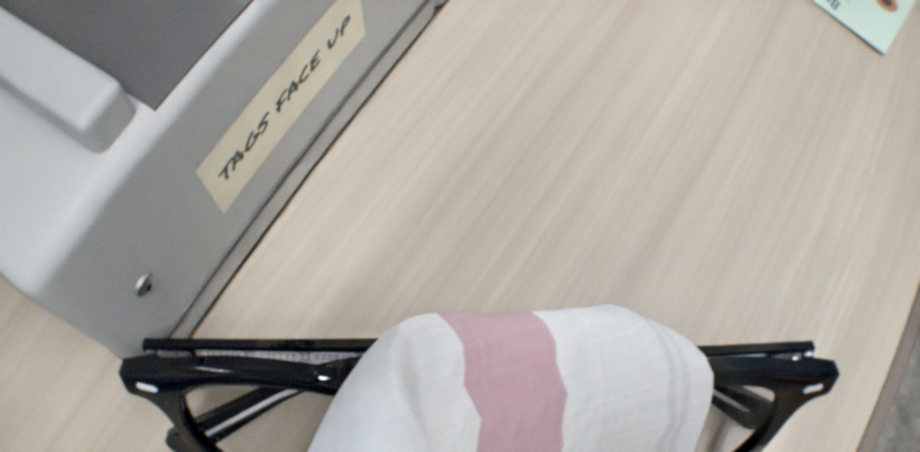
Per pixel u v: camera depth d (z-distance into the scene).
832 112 0.198
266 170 0.154
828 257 0.181
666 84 0.198
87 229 0.105
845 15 0.211
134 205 0.114
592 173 0.187
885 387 0.168
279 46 0.131
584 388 0.117
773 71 0.202
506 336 0.111
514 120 0.191
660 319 0.173
